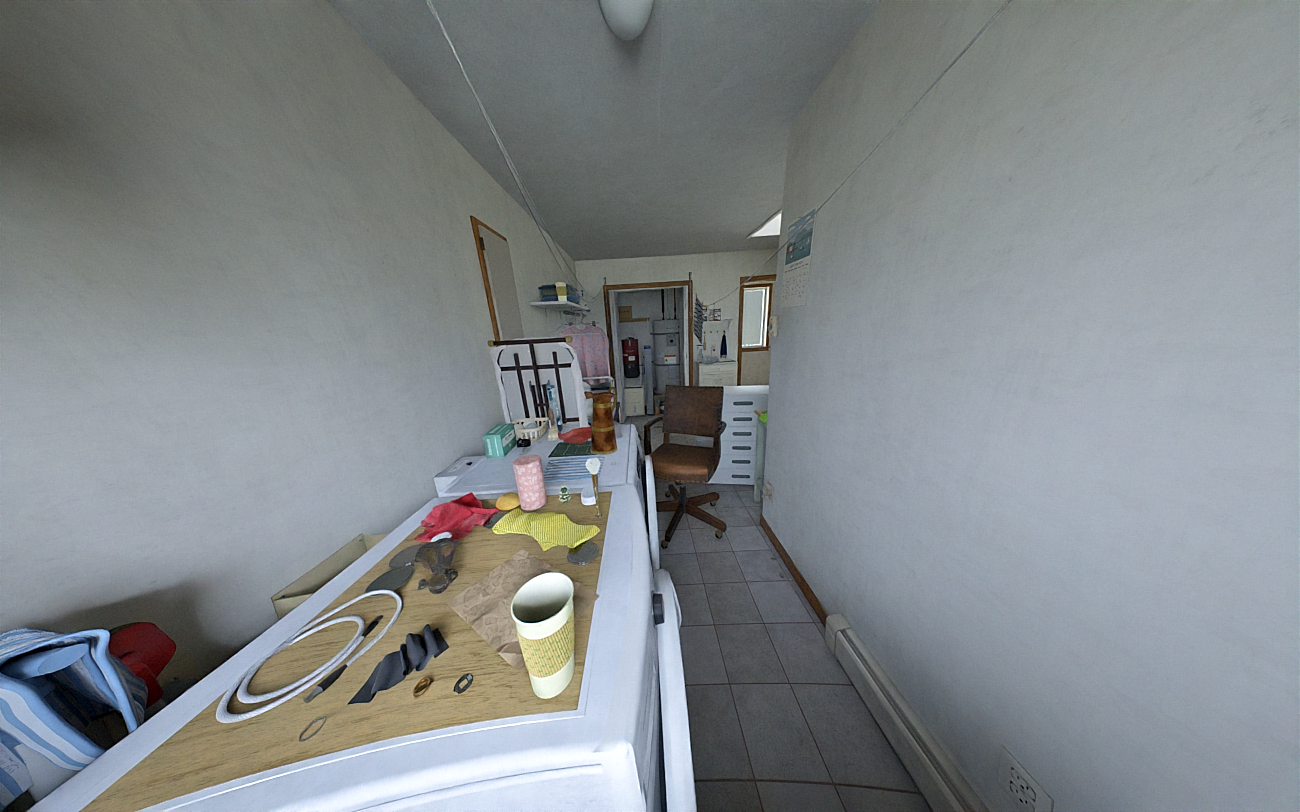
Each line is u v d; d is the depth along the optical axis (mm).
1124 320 635
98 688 551
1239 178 566
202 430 695
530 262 2608
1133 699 691
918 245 975
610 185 2185
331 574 900
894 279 1054
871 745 1214
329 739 482
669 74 1309
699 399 2464
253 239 798
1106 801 762
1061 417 703
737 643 1525
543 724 460
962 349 862
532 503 953
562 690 491
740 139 1766
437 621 622
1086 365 672
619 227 3088
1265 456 550
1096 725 742
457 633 594
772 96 1482
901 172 1037
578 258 4340
